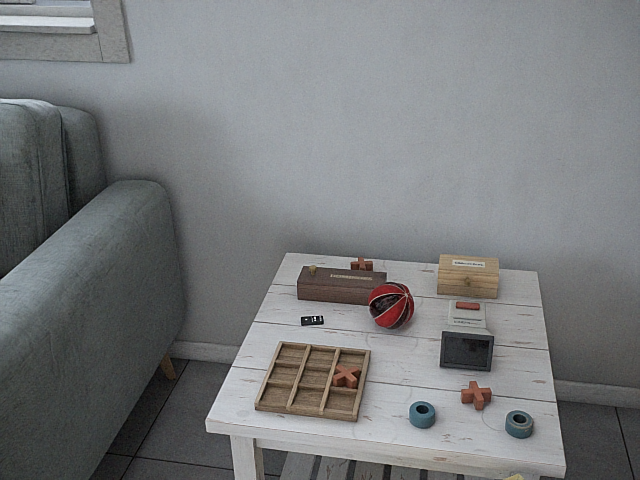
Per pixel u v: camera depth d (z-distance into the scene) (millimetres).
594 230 1635
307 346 1347
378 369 1308
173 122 1713
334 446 1169
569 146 1550
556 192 1608
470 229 1696
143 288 1607
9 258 1523
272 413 1211
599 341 1777
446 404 1220
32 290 1277
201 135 1715
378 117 1604
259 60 1593
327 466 1490
